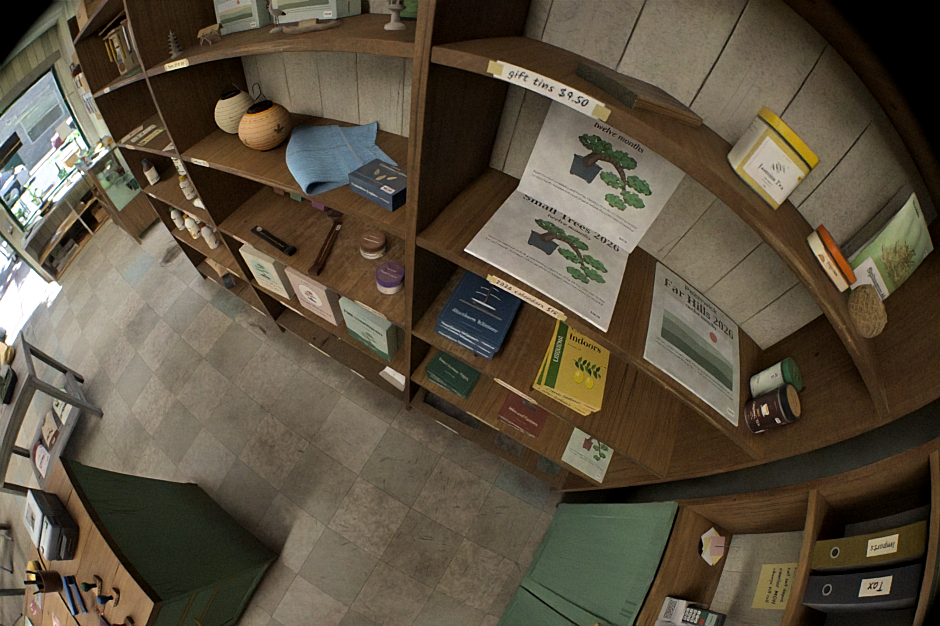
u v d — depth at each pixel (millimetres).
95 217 1741
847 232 213
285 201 979
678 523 676
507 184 610
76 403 1087
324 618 1191
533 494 1539
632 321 509
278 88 616
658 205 466
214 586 723
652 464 768
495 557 1402
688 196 435
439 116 337
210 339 1638
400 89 535
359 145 614
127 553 492
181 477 1326
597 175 490
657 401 844
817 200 235
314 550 1317
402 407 1634
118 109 563
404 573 1331
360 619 1215
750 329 548
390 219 528
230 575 823
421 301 772
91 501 507
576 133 448
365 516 1413
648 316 520
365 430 1568
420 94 283
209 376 1556
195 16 279
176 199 963
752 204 189
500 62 215
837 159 147
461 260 515
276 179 554
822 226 179
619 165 453
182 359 1566
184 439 1404
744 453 504
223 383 1554
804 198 256
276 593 1201
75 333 1483
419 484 1501
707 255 502
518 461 1455
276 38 255
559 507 1427
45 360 977
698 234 481
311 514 1380
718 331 536
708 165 196
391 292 857
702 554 611
